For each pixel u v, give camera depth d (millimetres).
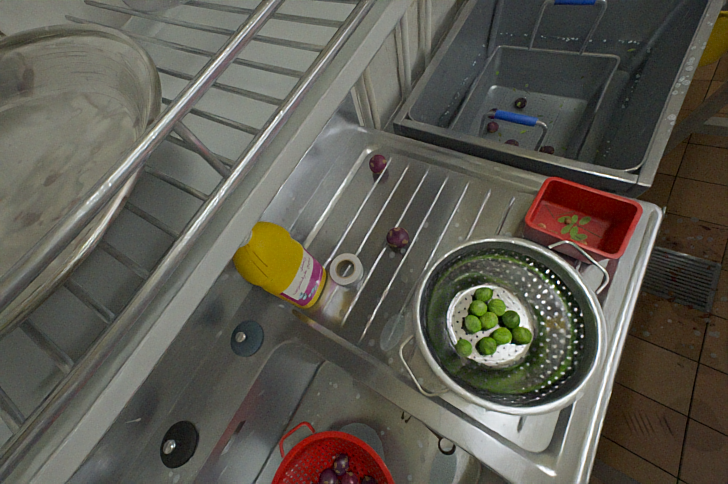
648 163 540
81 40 193
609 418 1073
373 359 496
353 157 675
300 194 615
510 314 438
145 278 128
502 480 471
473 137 646
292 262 441
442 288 479
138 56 170
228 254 170
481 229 547
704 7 654
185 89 112
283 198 574
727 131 1189
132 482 500
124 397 148
